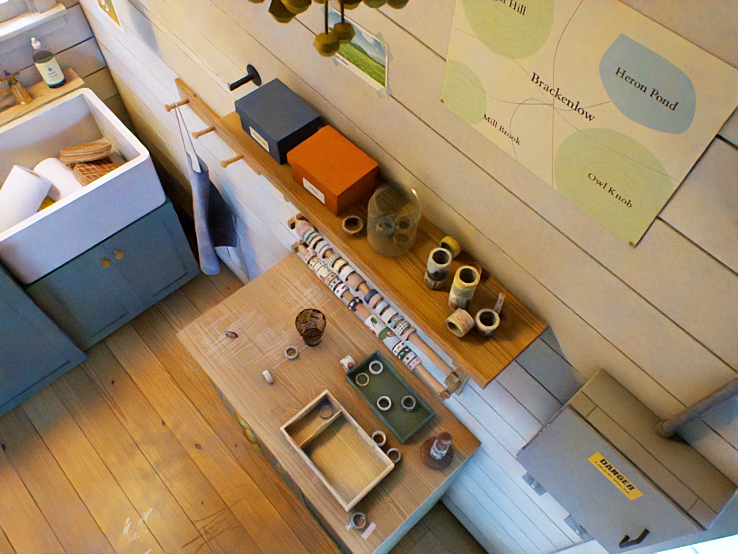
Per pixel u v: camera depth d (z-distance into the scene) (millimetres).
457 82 876
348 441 1665
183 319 2800
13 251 1990
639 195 744
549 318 1058
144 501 2400
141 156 2119
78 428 2533
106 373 2656
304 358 1787
